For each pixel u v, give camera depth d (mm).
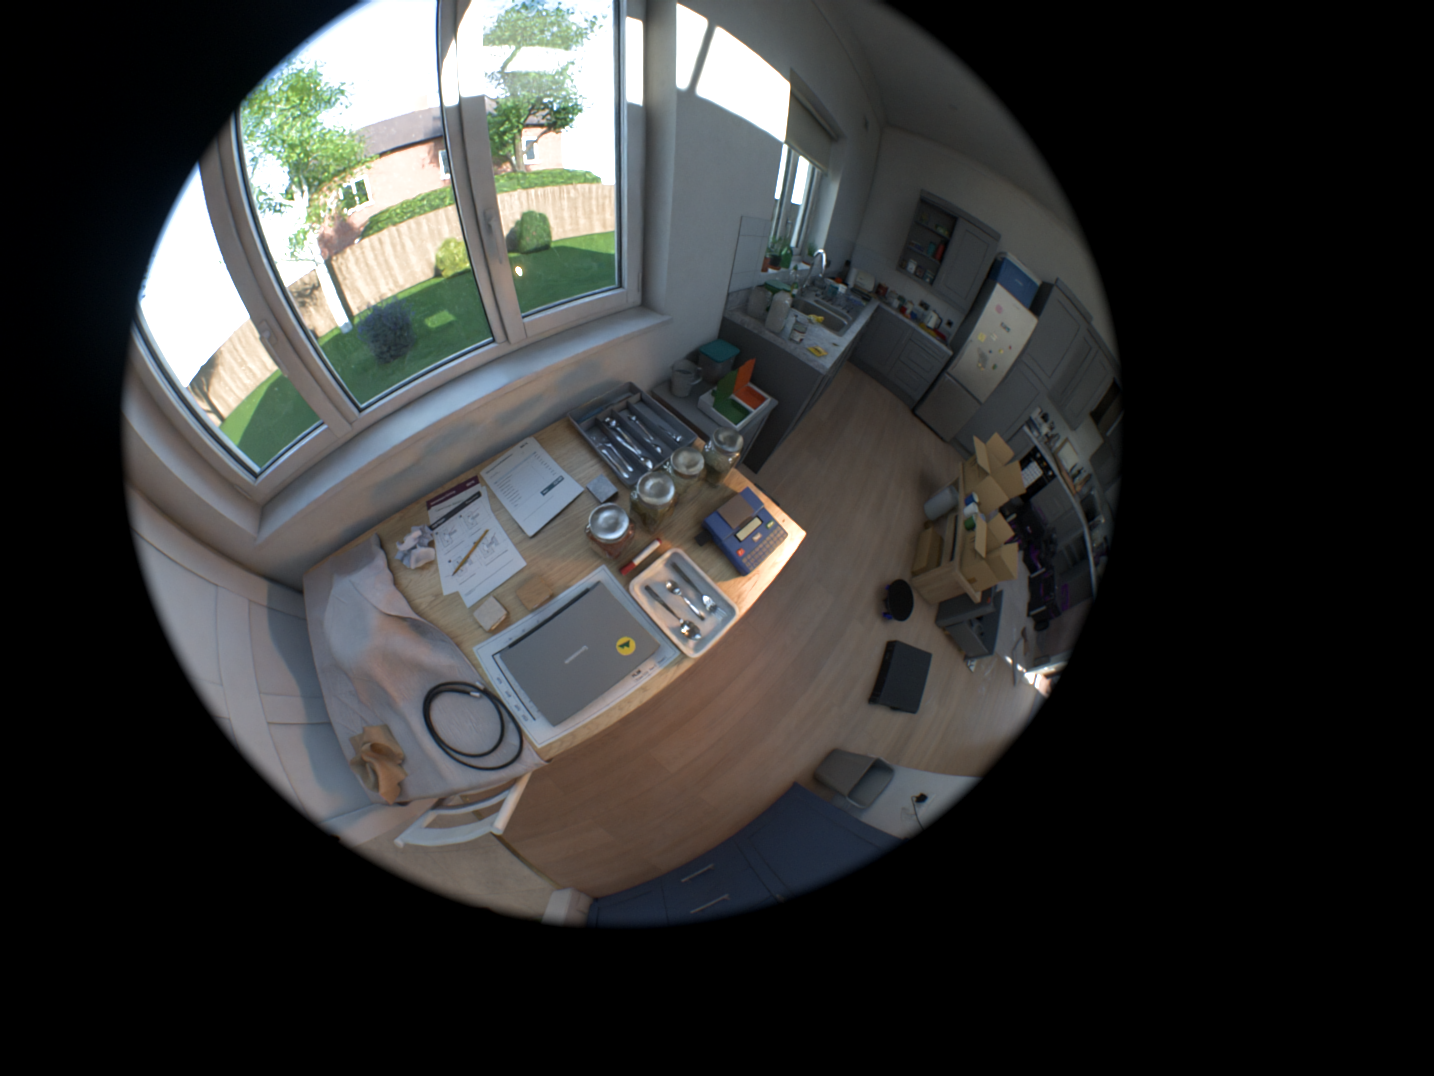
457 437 765
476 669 427
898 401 2189
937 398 1681
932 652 611
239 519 257
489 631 492
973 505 772
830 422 1958
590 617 523
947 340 1496
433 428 652
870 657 771
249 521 300
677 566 619
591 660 456
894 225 1555
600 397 969
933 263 1380
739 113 502
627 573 616
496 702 378
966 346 1196
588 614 528
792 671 847
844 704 636
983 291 896
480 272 621
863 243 2018
